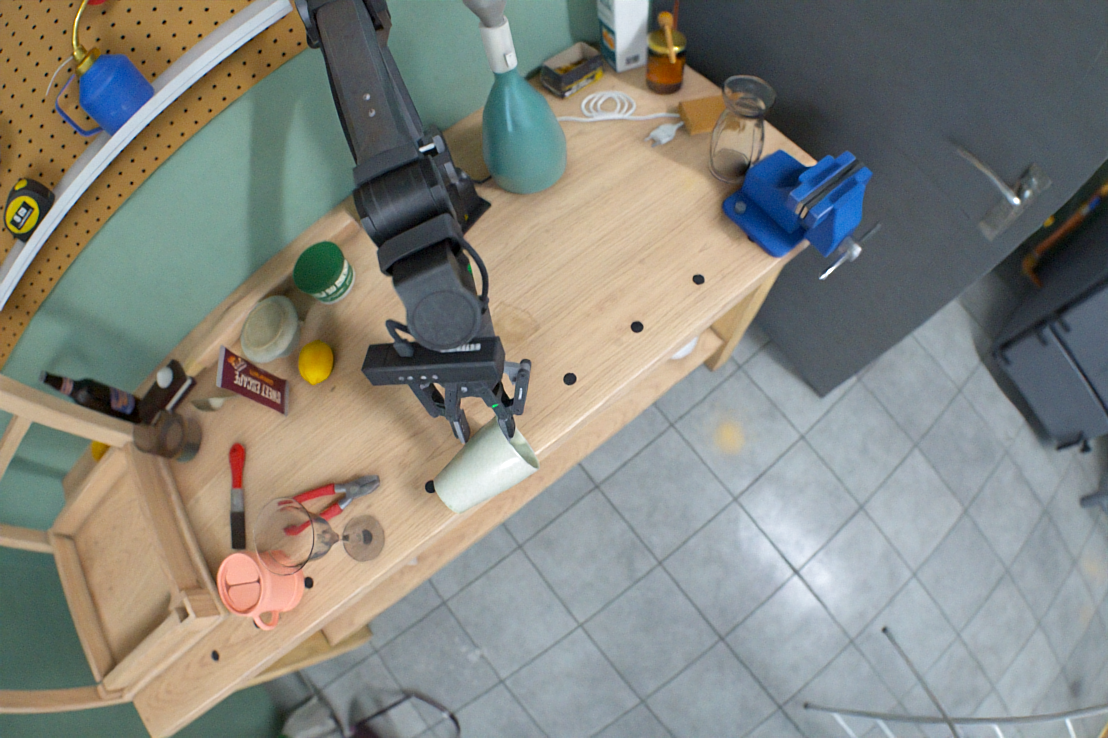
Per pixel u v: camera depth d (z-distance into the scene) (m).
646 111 0.799
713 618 1.317
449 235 0.359
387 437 0.667
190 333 0.765
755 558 1.355
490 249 0.740
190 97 0.461
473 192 0.732
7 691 0.287
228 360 0.563
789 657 1.255
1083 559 1.164
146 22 0.335
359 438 0.670
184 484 0.678
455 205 0.701
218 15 0.402
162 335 0.725
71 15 0.237
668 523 1.413
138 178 0.484
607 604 1.362
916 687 1.162
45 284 0.455
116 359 0.673
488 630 1.367
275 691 1.345
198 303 0.742
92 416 0.557
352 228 0.765
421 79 0.715
